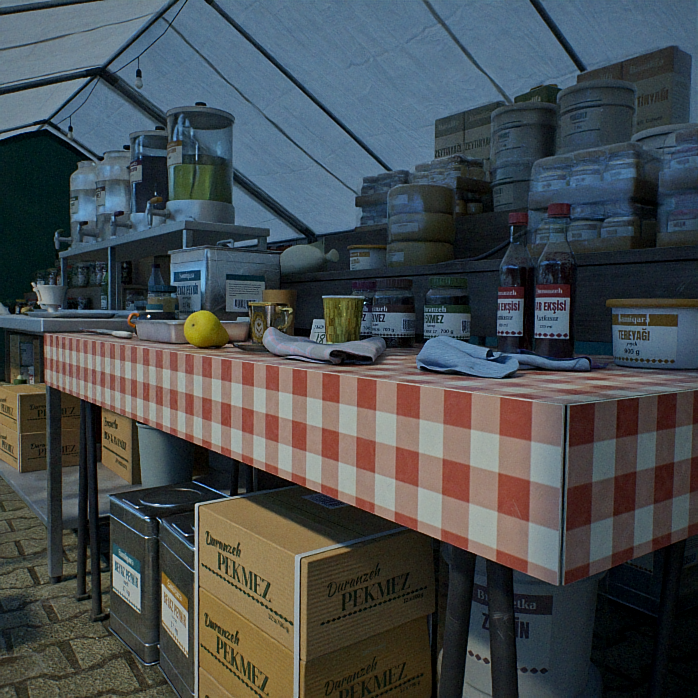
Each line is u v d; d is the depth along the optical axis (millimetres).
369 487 686
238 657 1104
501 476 546
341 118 5096
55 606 1801
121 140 7169
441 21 3748
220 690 1158
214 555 1165
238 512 1169
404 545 1069
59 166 7679
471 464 572
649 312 842
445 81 4172
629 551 559
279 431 828
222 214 2311
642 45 3356
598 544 530
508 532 541
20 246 7469
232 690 1126
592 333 1180
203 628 1205
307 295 1911
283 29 4424
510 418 537
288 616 985
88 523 1828
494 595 637
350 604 999
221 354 1020
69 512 2049
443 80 4169
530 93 2181
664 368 841
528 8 3458
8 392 2637
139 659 1525
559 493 501
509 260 1089
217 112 2281
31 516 2583
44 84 5695
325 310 1163
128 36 5242
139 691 1409
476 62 3923
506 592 635
